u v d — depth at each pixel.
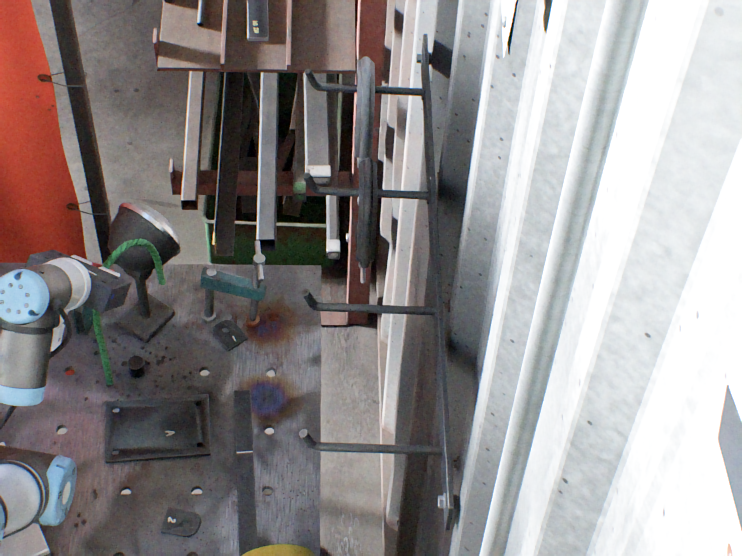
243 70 2.645
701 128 0.607
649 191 0.654
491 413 1.253
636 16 0.630
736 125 0.593
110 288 1.807
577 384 0.812
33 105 2.209
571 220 0.746
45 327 1.698
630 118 0.811
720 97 0.589
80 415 2.123
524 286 1.092
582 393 0.802
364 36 2.570
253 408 2.138
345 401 3.198
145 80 3.754
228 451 2.094
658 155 0.635
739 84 0.578
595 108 0.678
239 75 3.084
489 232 1.399
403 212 2.487
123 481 2.061
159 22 3.880
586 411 0.810
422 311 1.612
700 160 0.620
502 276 1.134
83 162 2.297
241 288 2.139
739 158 0.603
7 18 2.062
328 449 1.500
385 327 3.184
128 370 2.171
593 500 0.870
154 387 2.155
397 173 2.753
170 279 2.273
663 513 0.729
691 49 0.583
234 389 2.157
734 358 0.609
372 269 3.416
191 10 2.682
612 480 0.840
